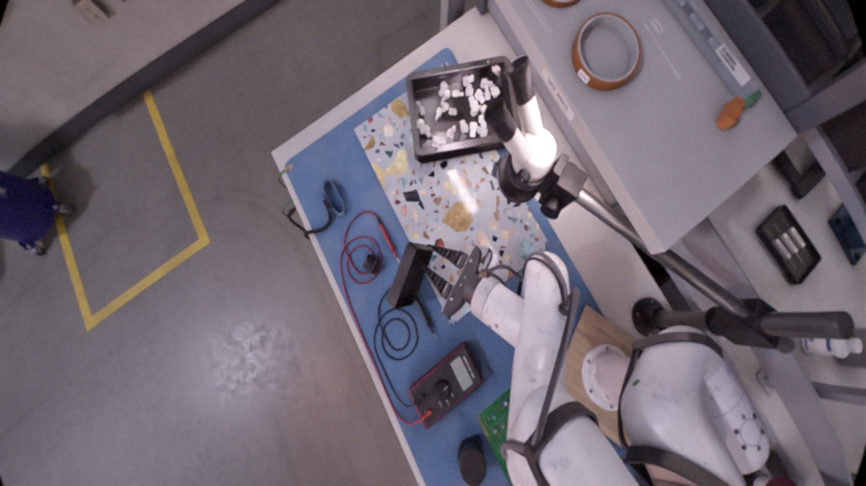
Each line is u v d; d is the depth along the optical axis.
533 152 0.480
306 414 1.541
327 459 1.509
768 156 0.353
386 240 0.741
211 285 1.645
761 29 0.347
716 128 0.359
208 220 1.699
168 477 1.506
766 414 0.683
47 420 1.549
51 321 1.625
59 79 1.528
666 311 0.653
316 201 0.767
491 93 0.778
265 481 1.498
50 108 1.593
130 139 1.777
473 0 1.891
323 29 1.872
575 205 0.760
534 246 0.742
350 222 0.758
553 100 0.748
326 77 1.824
